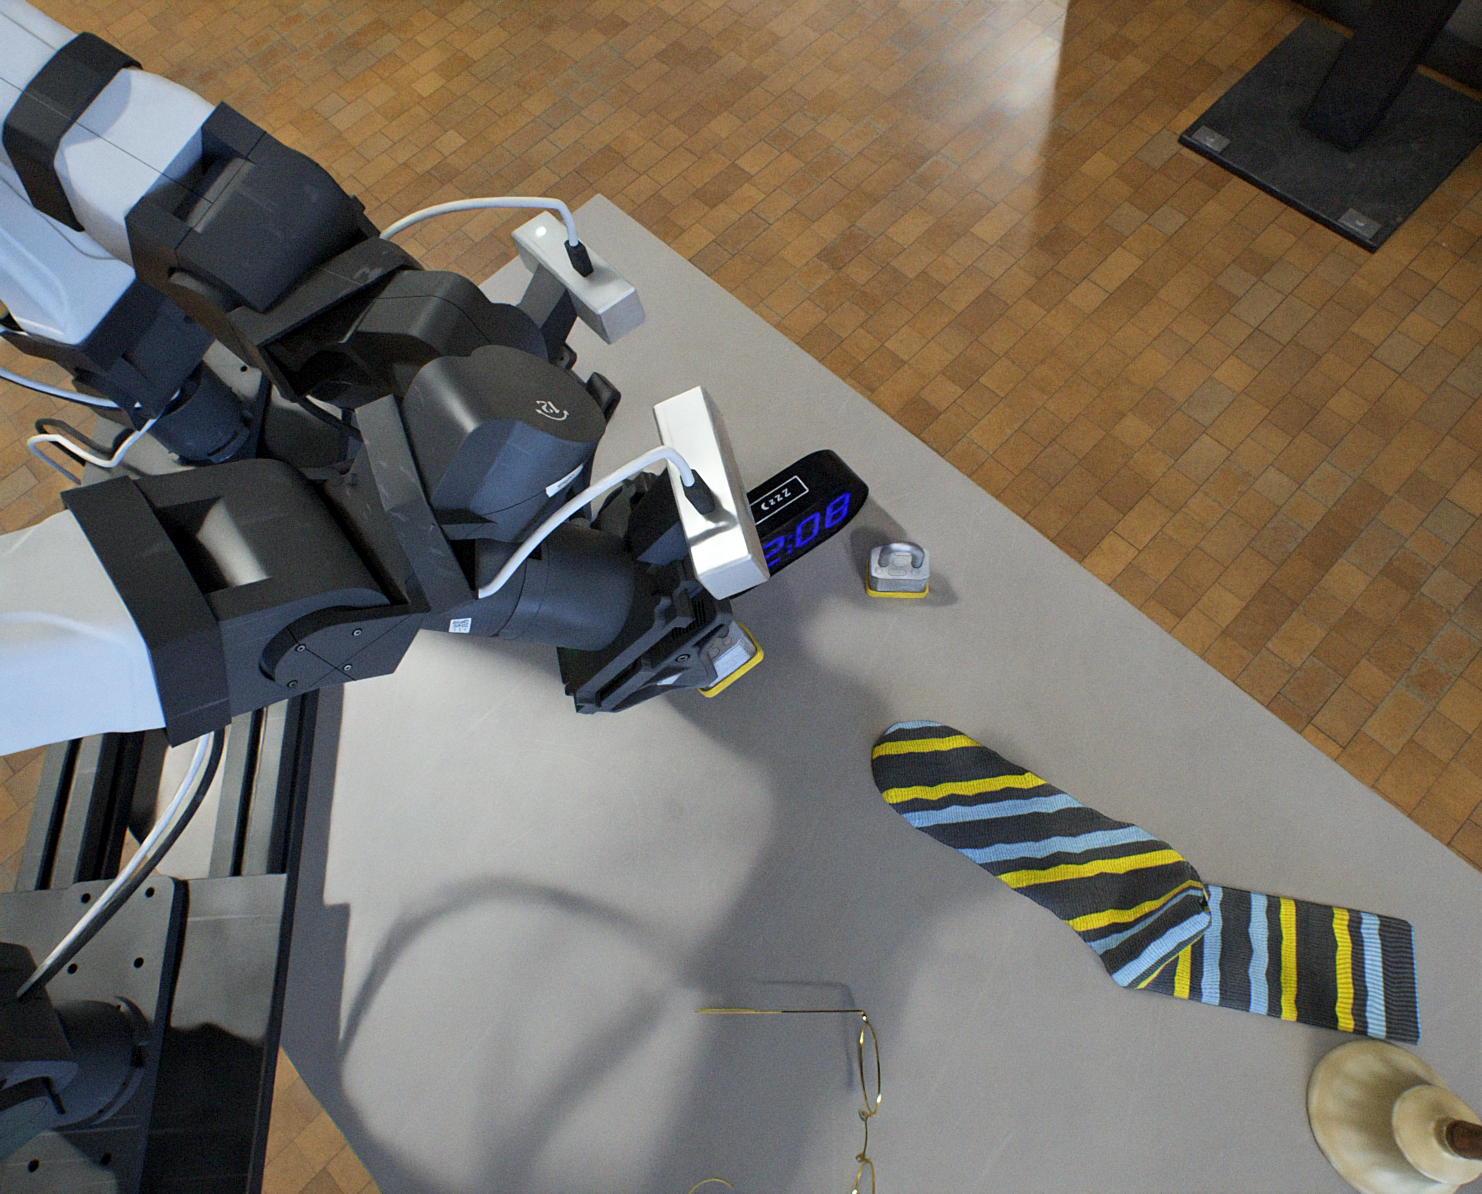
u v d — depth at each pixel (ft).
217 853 2.014
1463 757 4.445
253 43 6.857
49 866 2.046
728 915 2.031
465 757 2.199
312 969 2.040
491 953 2.030
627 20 6.707
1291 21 6.299
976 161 6.011
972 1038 1.912
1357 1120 1.750
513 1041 1.961
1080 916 1.962
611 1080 1.923
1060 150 6.003
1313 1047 1.871
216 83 6.721
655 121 6.316
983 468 5.176
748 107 6.312
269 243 1.312
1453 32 5.860
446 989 2.008
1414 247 5.554
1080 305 5.544
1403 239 5.581
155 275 1.356
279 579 1.048
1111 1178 1.807
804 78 6.382
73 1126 1.782
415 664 2.294
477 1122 1.908
